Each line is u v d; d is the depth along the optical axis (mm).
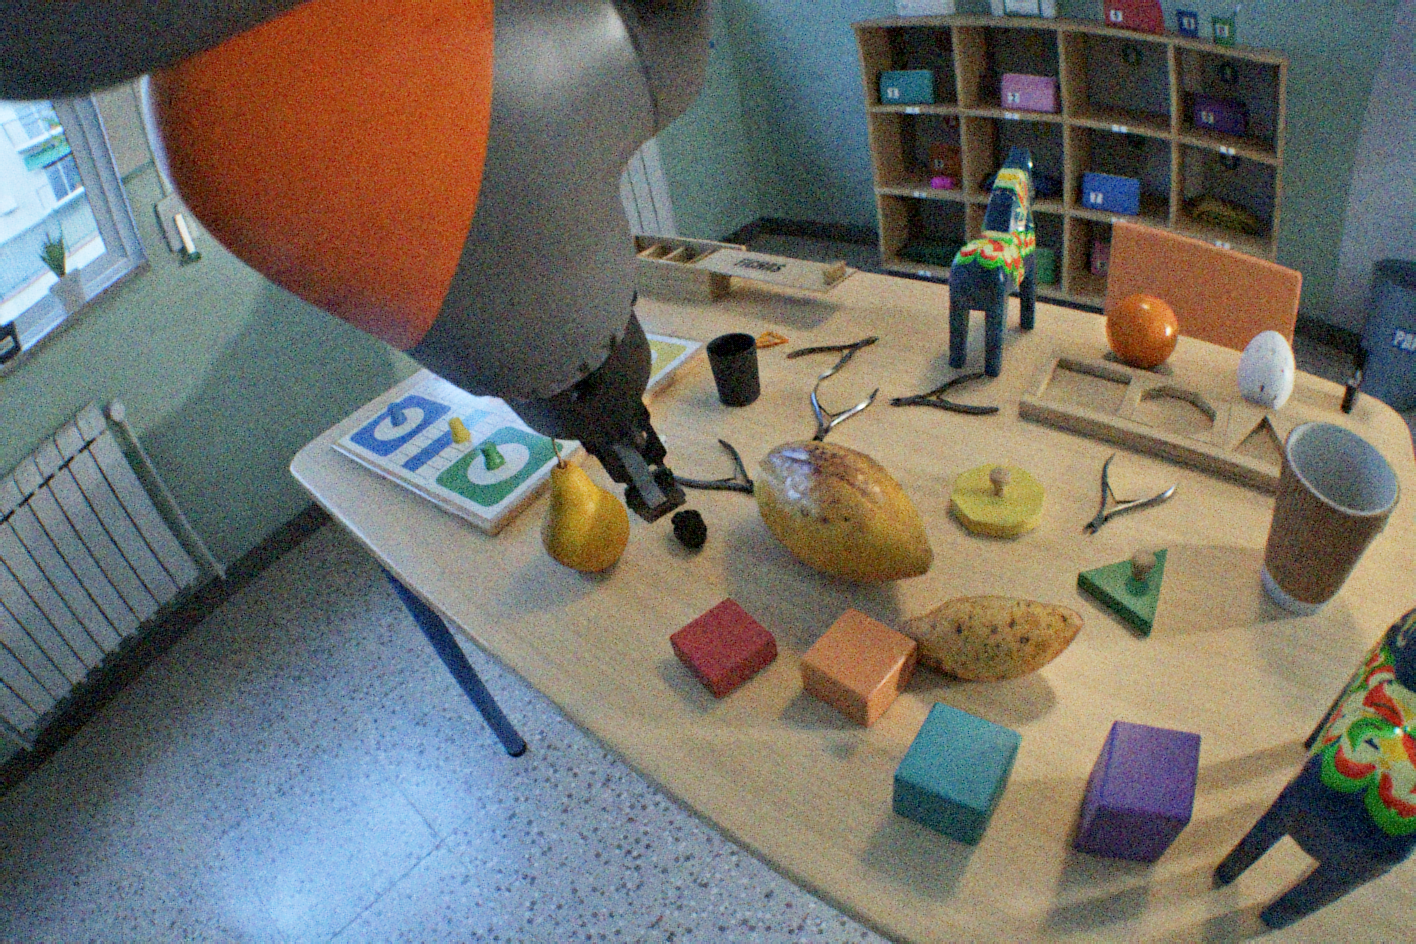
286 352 1799
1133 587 432
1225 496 486
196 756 1344
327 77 127
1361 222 1404
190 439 1639
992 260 624
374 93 134
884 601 493
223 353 1656
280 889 1052
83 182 1267
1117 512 500
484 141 155
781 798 390
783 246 3029
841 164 2730
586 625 533
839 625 443
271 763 1313
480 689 1141
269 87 122
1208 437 519
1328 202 1461
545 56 154
